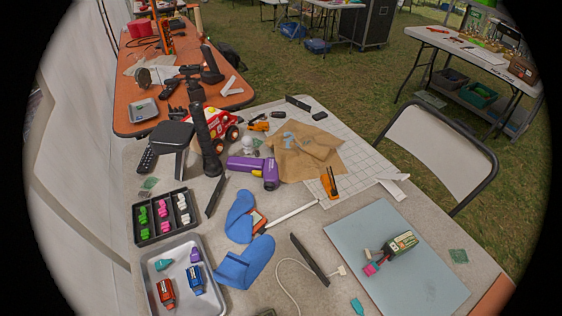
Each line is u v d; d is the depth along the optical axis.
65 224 0.385
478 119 2.242
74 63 0.667
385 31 3.302
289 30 3.683
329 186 0.624
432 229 0.554
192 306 0.419
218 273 0.456
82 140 0.591
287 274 0.476
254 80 2.659
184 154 0.564
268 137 0.734
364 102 2.372
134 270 0.464
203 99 0.936
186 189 0.615
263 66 2.916
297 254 0.508
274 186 0.609
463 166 0.758
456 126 0.762
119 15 2.130
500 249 1.231
